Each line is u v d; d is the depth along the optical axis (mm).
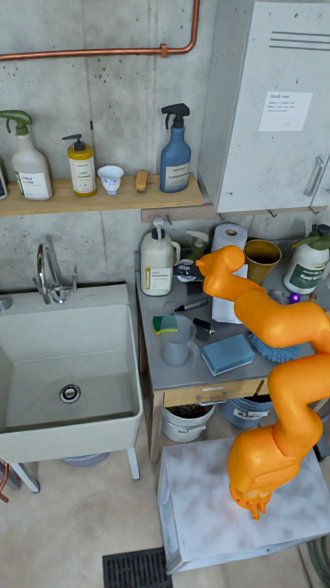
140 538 1647
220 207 1086
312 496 1062
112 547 1615
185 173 1161
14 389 1548
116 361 1657
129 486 1805
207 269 1044
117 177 1171
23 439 1165
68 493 1768
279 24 741
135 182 1167
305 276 1428
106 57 976
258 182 1042
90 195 1155
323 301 1489
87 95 1044
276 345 730
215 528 1000
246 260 1434
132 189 1197
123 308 1503
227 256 966
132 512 1724
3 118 1051
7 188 1173
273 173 1027
